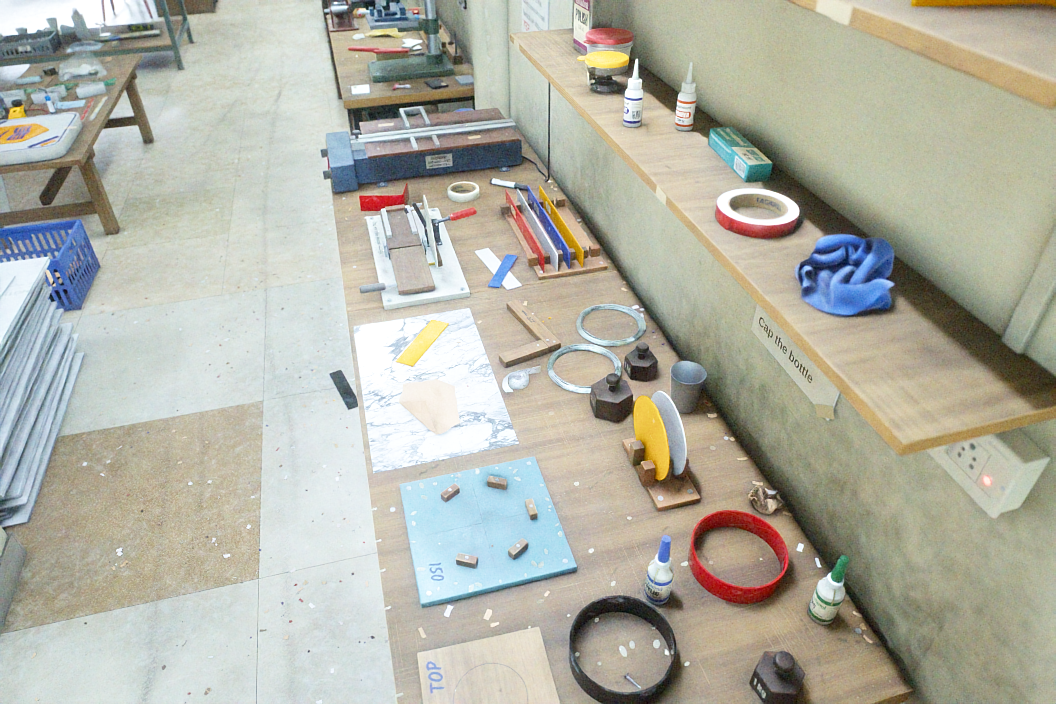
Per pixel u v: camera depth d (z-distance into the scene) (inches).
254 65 238.07
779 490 50.44
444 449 53.39
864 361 28.74
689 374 56.51
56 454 96.82
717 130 45.51
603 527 47.63
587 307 67.94
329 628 76.21
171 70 235.46
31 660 73.31
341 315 122.21
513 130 91.65
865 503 41.15
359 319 66.79
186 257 138.31
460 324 65.91
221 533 86.20
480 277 72.34
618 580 44.40
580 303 68.49
